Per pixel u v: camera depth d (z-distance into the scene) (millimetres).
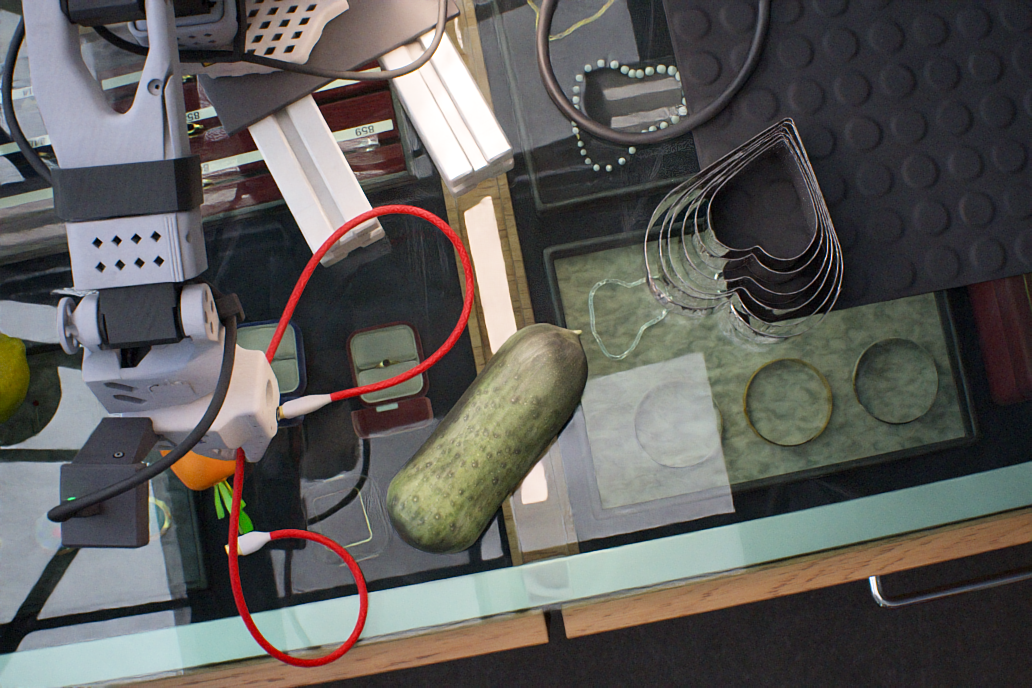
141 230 578
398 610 818
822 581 818
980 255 827
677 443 1099
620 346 1110
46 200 1120
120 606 1096
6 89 633
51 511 564
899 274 826
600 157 1132
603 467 1097
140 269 581
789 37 848
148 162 572
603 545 1096
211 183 1131
